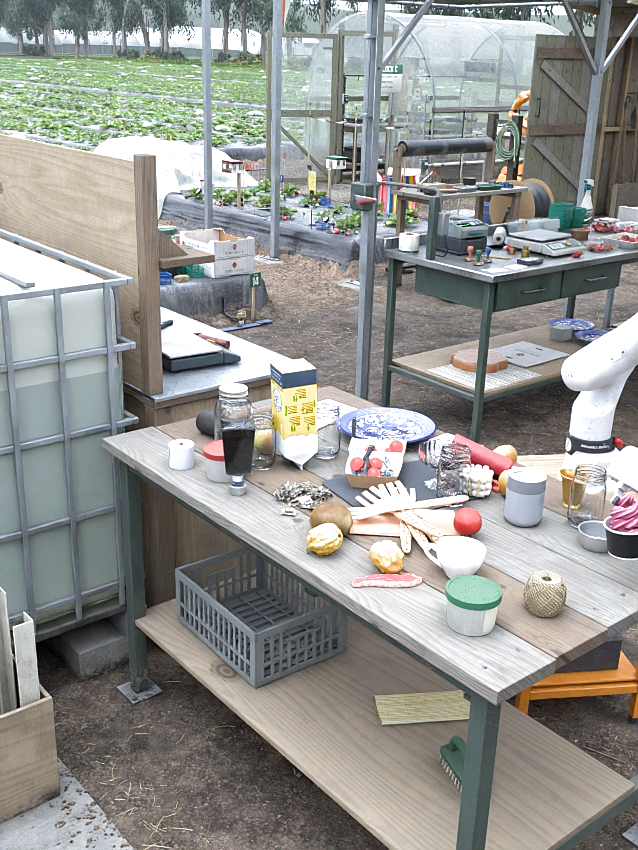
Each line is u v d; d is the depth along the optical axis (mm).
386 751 2302
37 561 2722
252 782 2564
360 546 2106
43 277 2596
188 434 2684
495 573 2012
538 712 2873
